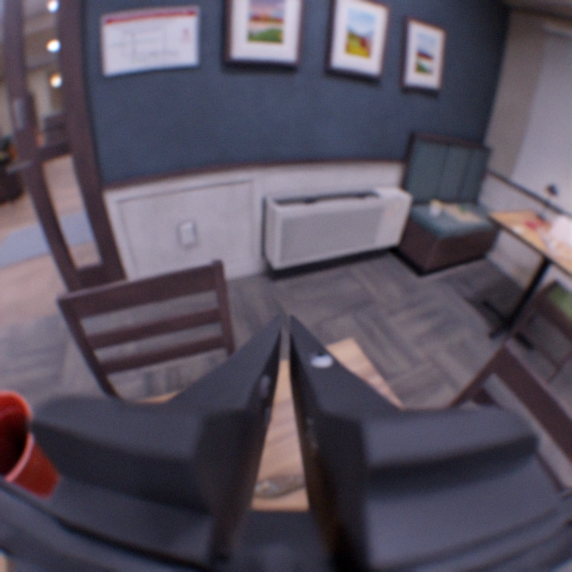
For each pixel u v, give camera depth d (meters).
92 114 1.032
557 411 0.399
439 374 1.460
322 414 0.053
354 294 1.957
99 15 0.746
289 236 1.745
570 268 1.054
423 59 1.465
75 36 0.747
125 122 1.134
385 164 1.938
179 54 1.034
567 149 1.447
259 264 2.020
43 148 1.096
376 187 2.039
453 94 1.754
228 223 1.735
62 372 1.273
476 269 2.337
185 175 1.431
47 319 1.546
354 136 1.705
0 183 2.958
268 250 1.893
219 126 1.354
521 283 2.200
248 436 0.059
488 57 1.612
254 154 1.534
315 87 1.407
